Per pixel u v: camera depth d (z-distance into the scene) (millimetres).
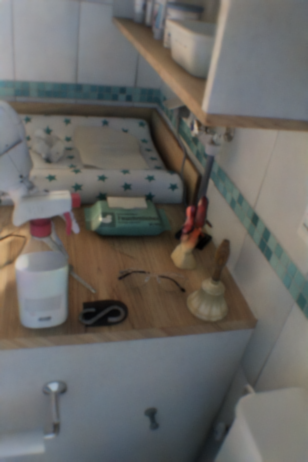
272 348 739
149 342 749
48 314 677
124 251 901
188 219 836
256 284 790
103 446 950
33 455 908
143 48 842
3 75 1271
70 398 803
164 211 1020
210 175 997
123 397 841
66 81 1327
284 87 528
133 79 1372
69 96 1358
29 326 687
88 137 1253
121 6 1188
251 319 779
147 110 1424
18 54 1245
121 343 734
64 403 809
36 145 1153
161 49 851
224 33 471
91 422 873
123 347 742
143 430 943
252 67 503
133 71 1355
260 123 553
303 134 631
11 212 967
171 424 955
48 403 797
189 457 1091
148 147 1317
